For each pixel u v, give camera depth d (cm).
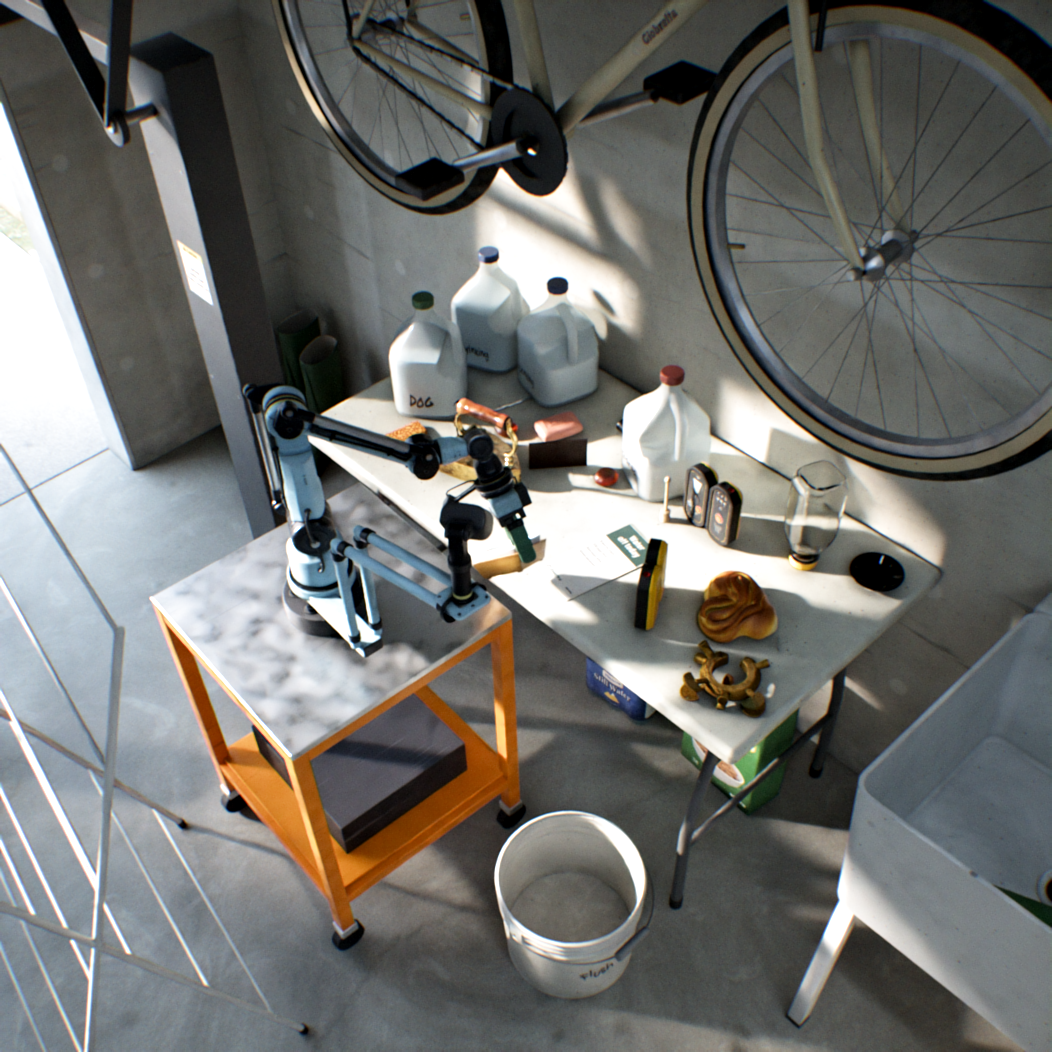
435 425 255.2
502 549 209.2
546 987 242.8
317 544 202.6
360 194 306.9
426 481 243.3
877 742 266.8
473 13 186.8
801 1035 237.8
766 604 211.6
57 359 401.8
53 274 316.0
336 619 207.1
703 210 173.2
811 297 212.0
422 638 215.0
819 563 223.6
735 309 179.7
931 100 174.8
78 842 179.0
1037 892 195.0
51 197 296.6
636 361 258.7
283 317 369.2
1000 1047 234.7
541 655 306.6
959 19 129.4
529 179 193.3
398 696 209.9
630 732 289.2
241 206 241.3
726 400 243.6
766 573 222.4
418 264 304.0
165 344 344.3
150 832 275.3
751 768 259.3
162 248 326.3
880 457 172.4
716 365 240.2
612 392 260.6
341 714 204.1
